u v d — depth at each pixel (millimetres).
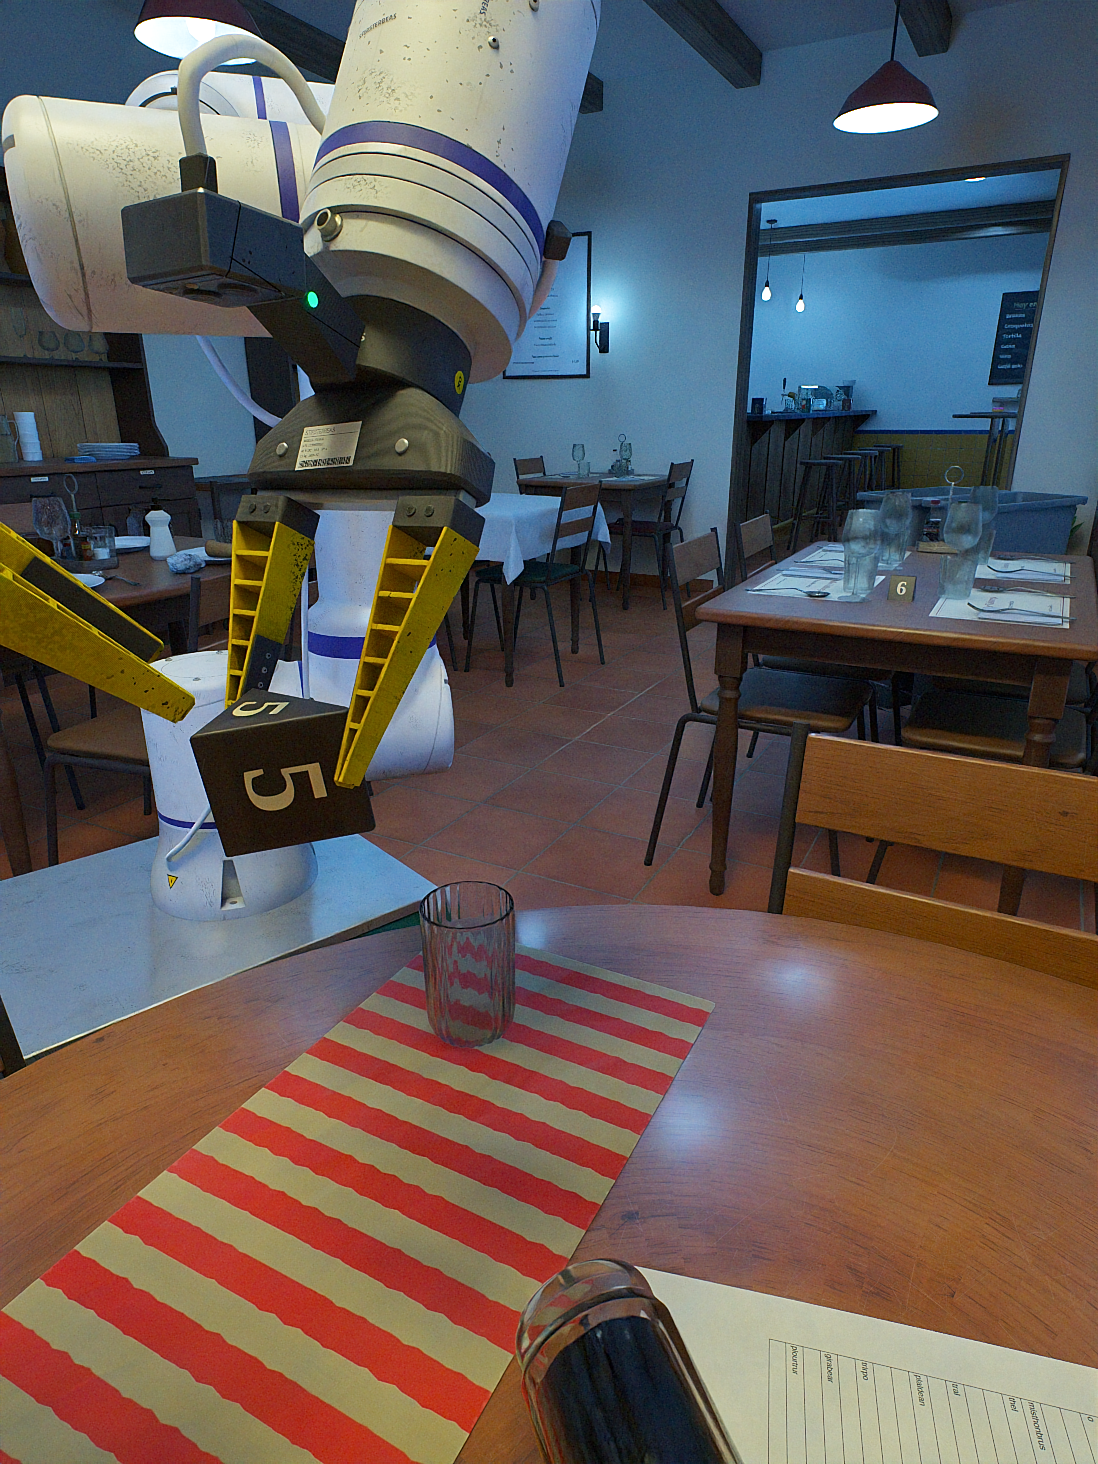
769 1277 480
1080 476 4953
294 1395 425
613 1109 590
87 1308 466
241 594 401
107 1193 533
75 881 1173
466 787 2991
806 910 984
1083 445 4907
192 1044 653
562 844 2601
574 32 383
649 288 5705
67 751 2039
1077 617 1941
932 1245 499
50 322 4425
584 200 5734
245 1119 584
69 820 2763
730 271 5459
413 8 354
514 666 4380
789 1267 486
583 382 6083
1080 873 864
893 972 734
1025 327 9742
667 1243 499
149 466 4436
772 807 2840
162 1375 434
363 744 350
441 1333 451
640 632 5033
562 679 4050
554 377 6150
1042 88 4566
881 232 8796
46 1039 884
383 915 1095
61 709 3764
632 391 5946
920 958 752
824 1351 444
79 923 1078
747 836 2649
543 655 4573
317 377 365
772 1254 493
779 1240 501
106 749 2004
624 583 5531
